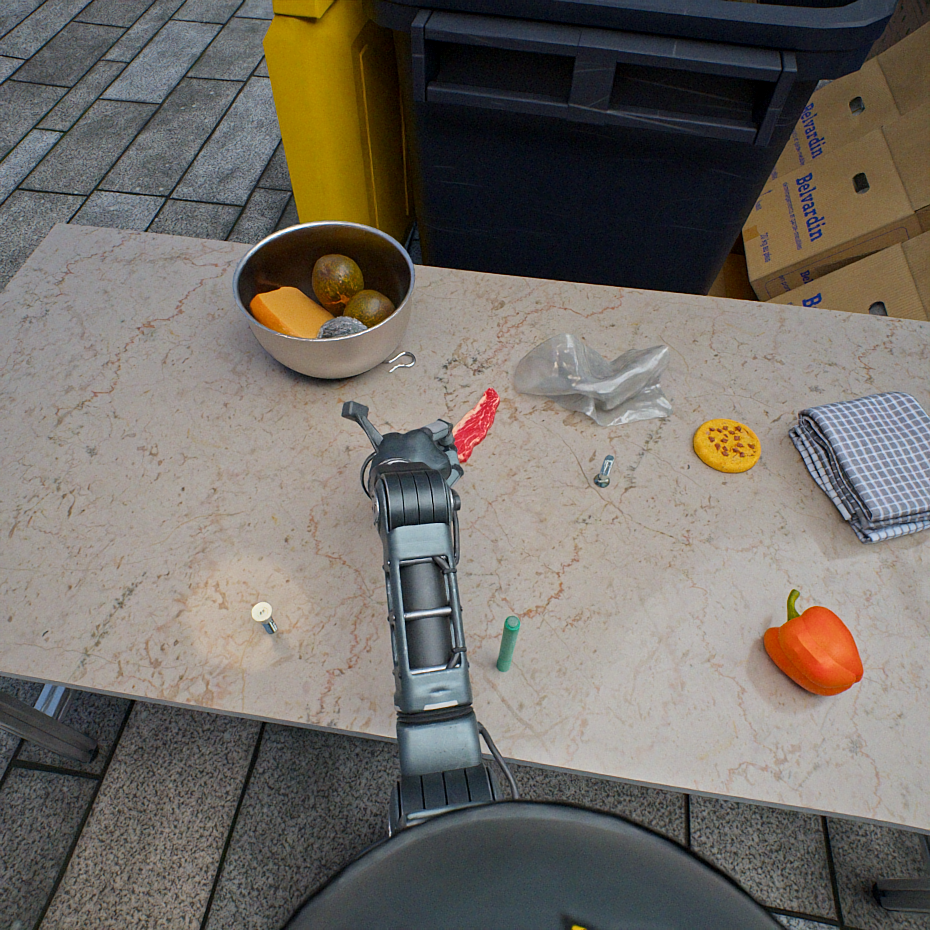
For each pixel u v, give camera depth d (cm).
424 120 117.0
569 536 80.5
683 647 72.9
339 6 109.1
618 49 91.6
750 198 116.9
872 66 187.6
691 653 72.6
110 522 80.9
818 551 79.9
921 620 75.1
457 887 10.5
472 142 118.3
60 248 110.0
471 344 99.0
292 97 112.1
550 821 12.8
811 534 81.2
